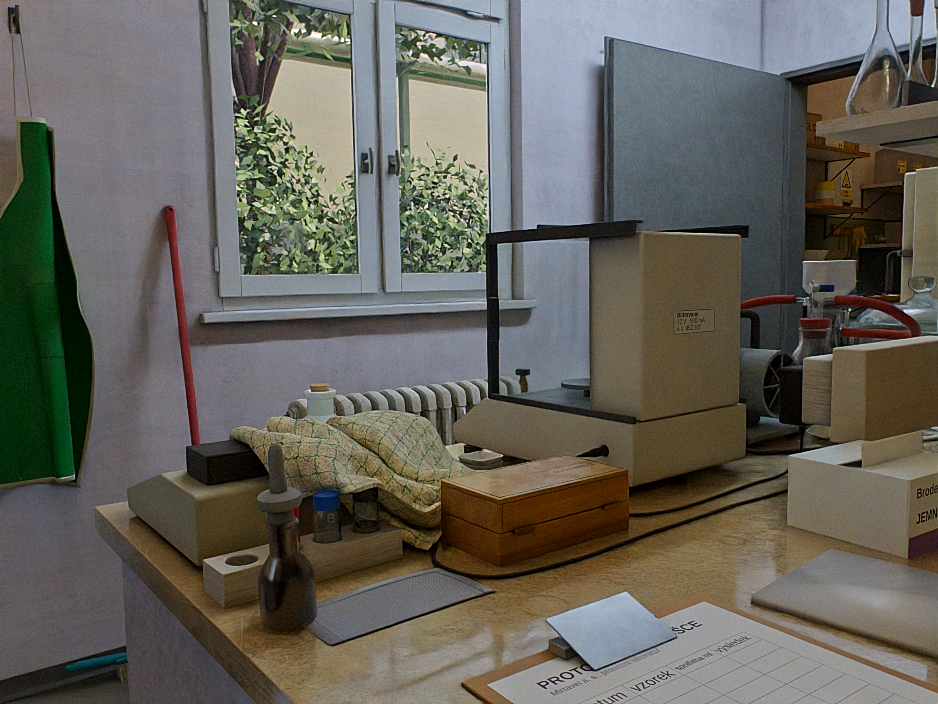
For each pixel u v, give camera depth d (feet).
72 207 6.734
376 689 1.624
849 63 11.450
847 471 2.447
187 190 7.306
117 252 6.974
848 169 16.319
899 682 1.594
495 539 2.302
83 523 6.944
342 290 8.505
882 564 2.215
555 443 3.279
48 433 6.451
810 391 3.079
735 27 12.133
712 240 3.150
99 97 6.808
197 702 2.329
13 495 6.601
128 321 7.065
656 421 3.012
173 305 7.294
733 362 3.287
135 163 7.018
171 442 7.361
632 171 10.351
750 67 12.429
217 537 2.318
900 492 2.312
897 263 17.879
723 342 3.237
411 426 2.893
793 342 12.774
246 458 2.443
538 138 9.858
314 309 8.038
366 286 8.680
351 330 8.433
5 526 6.580
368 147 8.588
